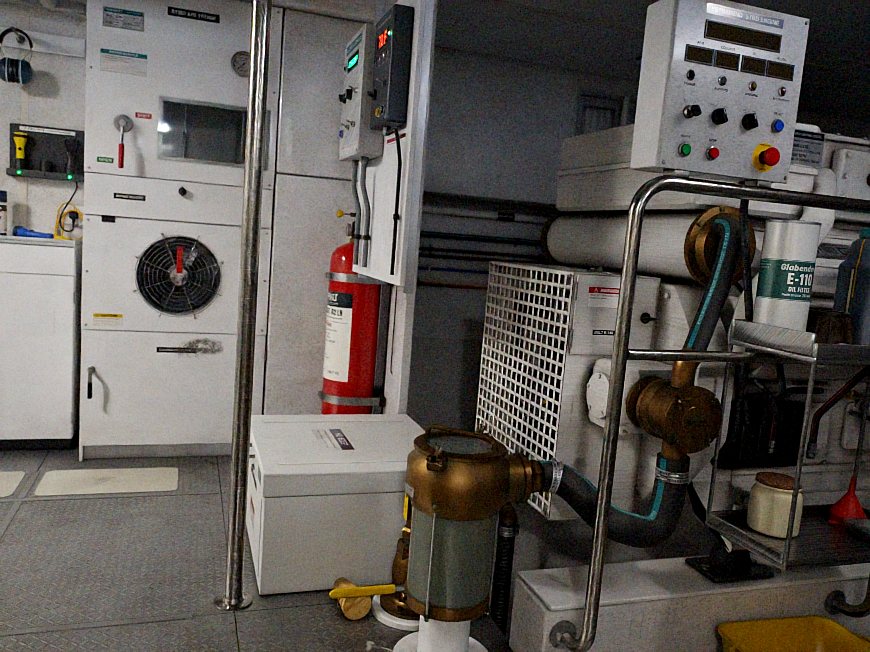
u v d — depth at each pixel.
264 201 3.110
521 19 2.930
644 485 2.048
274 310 3.189
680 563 2.020
